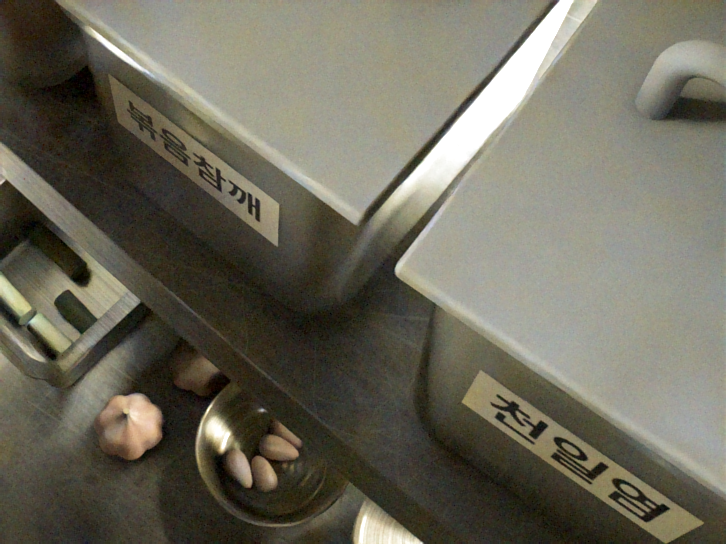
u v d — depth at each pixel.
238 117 0.279
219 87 0.285
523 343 0.239
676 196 0.264
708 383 0.231
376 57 0.292
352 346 0.358
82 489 0.818
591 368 0.234
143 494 0.817
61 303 0.901
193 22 0.299
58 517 0.804
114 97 0.342
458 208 0.262
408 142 0.274
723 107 0.281
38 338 0.886
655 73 0.269
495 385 0.271
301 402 0.345
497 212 0.261
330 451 0.353
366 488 0.351
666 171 0.268
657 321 0.242
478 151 0.408
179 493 0.818
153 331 0.907
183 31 0.297
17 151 0.407
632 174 0.268
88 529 0.798
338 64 0.290
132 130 0.350
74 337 0.899
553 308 0.244
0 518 0.802
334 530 0.799
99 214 0.390
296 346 0.358
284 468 0.823
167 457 0.837
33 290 0.927
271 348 0.357
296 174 0.270
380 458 0.332
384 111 0.280
